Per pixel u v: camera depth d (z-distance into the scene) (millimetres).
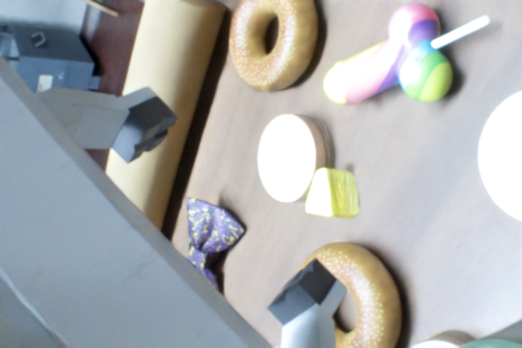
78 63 2767
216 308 117
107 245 110
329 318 147
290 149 423
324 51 419
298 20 403
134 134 156
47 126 120
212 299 118
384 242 373
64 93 140
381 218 375
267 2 429
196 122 586
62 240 105
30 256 98
